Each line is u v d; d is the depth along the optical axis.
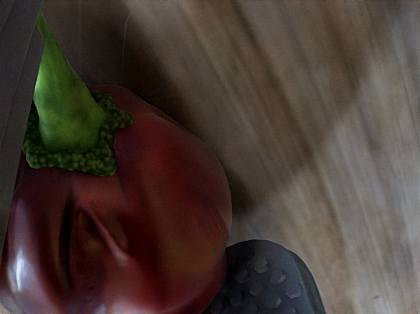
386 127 0.099
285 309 0.085
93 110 0.061
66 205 0.061
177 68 0.086
